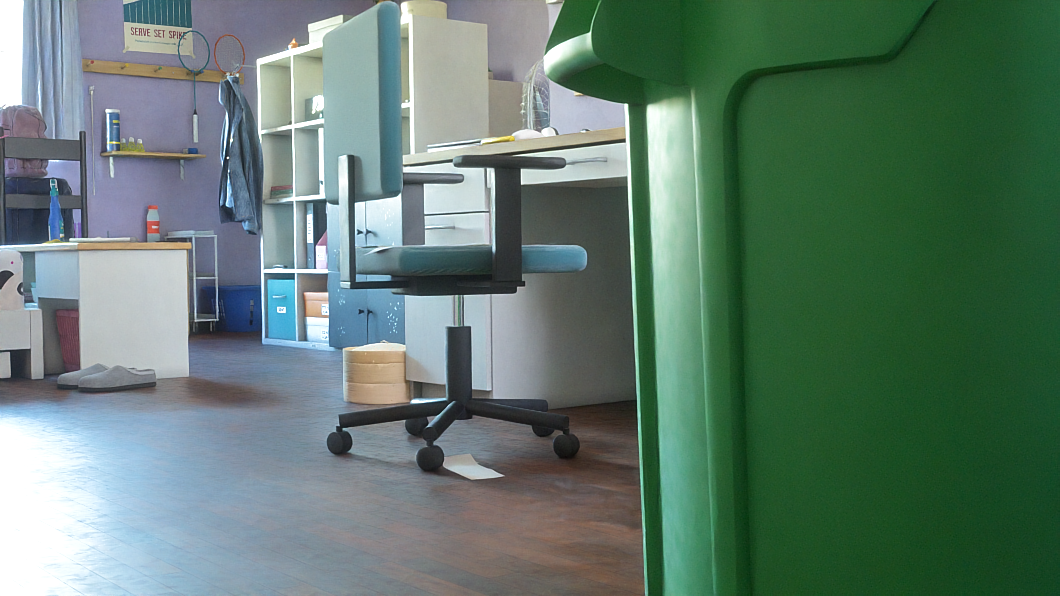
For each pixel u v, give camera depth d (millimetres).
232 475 2505
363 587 1646
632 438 2942
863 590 999
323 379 4444
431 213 3561
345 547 1874
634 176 1221
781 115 1016
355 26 2628
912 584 981
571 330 3554
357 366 3697
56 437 3070
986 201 945
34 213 5287
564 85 1190
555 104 4046
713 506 1080
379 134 2511
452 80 5301
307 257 6029
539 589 1626
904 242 966
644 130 1214
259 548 1874
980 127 943
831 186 992
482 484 2375
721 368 1061
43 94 6911
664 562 1217
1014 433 952
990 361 952
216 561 1797
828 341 1002
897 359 974
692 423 1127
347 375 3731
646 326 1227
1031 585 958
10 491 2360
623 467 2545
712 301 1066
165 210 7444
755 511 1060
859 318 986
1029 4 931
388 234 5328
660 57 1075
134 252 4473
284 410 3558
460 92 5328
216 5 7626
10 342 4506
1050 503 953
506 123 7188
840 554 1008
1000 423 953
